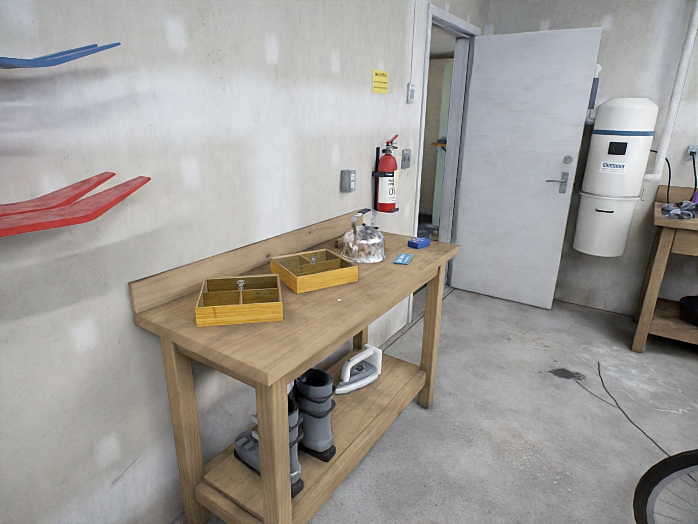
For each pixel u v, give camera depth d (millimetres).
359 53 2064
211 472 1584
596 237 3032
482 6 3250
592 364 2720
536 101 3120
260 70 1576
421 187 6559
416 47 2520
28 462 1166
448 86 5354
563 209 3214
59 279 1142
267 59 1594
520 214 3387
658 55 2890
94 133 1145
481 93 3305
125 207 1254
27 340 1106
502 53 3156
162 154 1318
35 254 1084
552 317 3341
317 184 1987
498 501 1747
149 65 1233
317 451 1636
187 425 1460
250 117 1579
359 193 2305
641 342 2839
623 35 2963
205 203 1486
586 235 3080
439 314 2144
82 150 1129
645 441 2084
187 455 1487
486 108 3314
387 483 1822
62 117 1076
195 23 1326
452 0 2800
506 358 2769
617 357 2804
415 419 2205
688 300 2960
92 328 1241
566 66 2967
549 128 3122
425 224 6038
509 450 2013
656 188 3086
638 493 1382
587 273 3481
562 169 3147
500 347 2898
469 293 3757
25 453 1155
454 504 1730
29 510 1192
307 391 1555
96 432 1313
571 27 3112
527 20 3250
